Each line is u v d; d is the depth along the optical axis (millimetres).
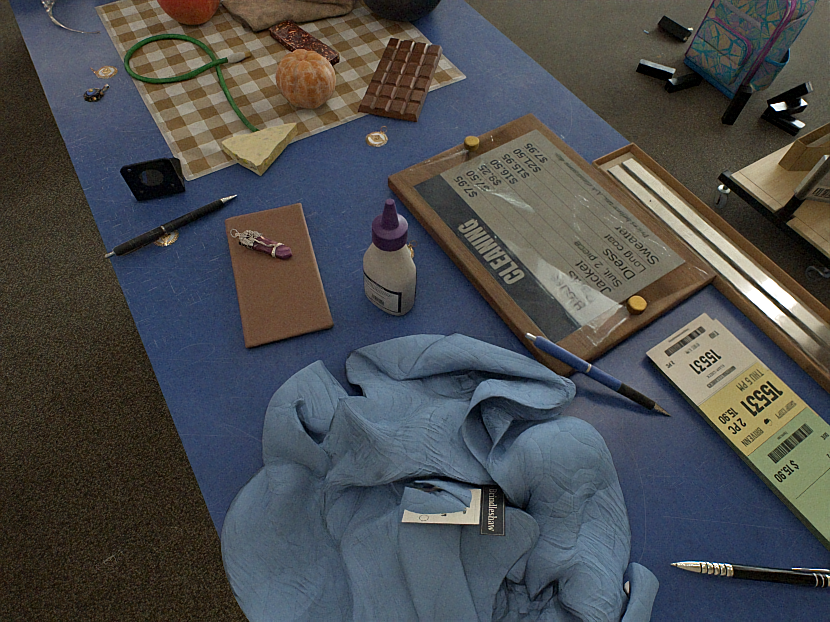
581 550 378
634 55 2292
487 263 525
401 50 723
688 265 530
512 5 2476
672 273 525
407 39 748
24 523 1267
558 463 383
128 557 1233
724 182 1777
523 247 537
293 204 574
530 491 385
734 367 480
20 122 1993
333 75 646
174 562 1230
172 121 649
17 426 1389
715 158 1969
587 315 496
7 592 1191
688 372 477
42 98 2066
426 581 348
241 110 662
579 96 2140
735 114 2029
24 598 1186
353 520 395
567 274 520
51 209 1775
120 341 1524
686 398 472
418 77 693
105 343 1520
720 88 2154
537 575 372
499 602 380
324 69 629
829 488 426
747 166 1770
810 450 442
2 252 1679
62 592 1194
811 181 1539
